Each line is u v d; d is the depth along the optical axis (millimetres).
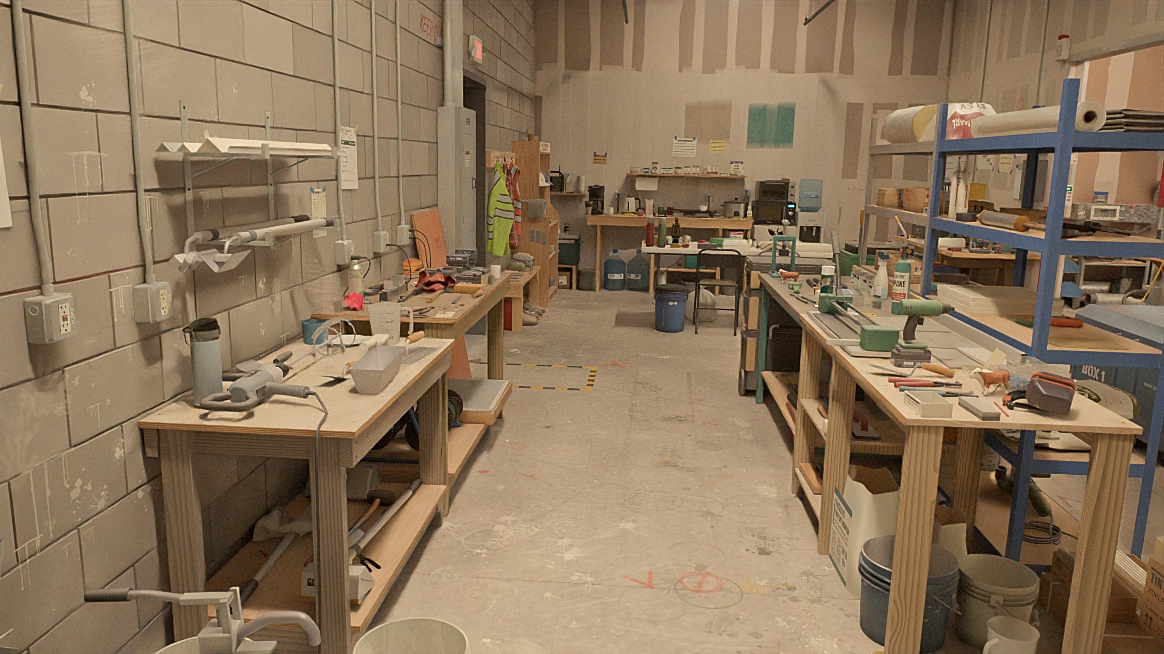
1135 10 5992
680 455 4435
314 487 2300
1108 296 9343
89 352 2078
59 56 1931
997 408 2369
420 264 4688
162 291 2288
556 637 2713
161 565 2431
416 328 3501
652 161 10138
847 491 3130
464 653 2113
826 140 9928
